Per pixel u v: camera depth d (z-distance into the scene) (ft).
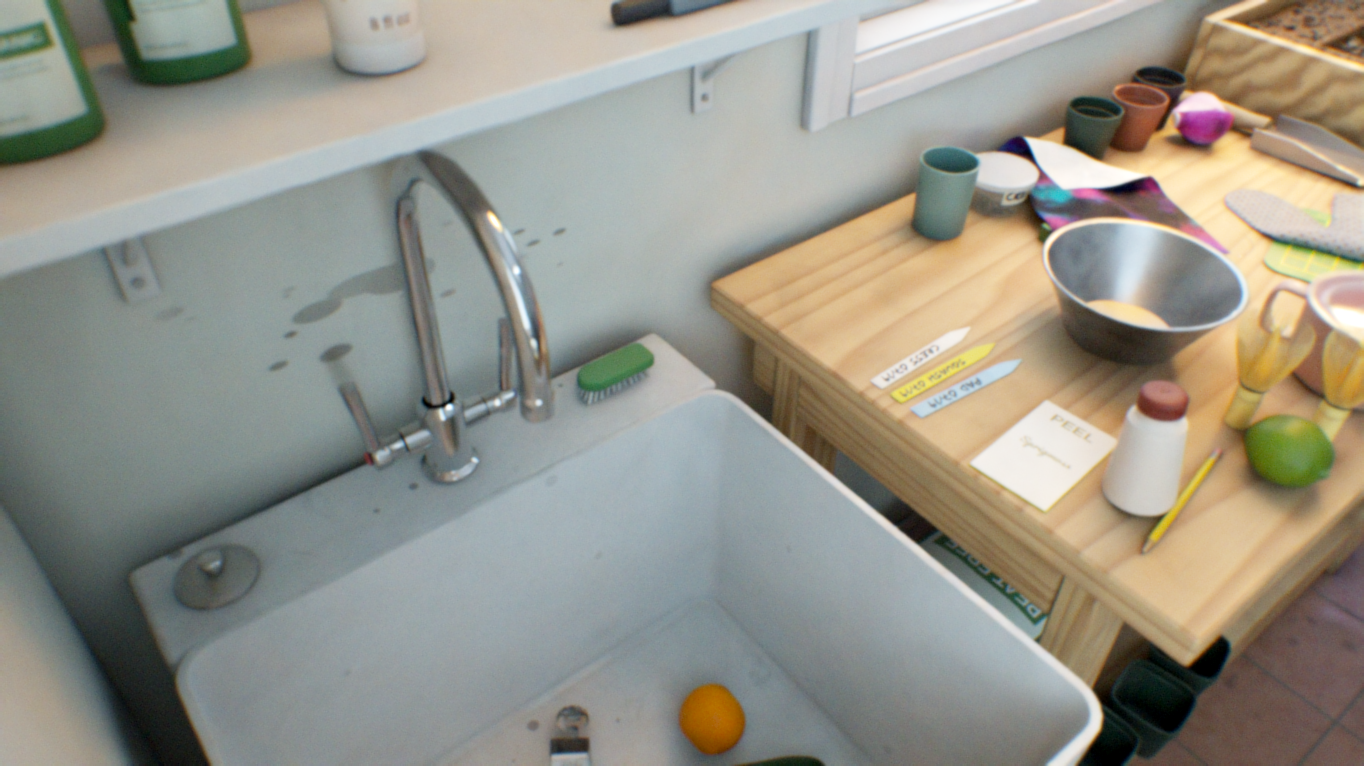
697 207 3.606
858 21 3.577
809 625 3.510
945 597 2.879
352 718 3.107
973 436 3.103
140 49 1.957
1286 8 5.237
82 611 2.875
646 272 3.615
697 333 3.981
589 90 2.145
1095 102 4.464
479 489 3.074
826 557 3.283
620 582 3.650
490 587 3.221
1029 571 3.071
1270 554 2.765
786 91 3.584
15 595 2.042
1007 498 2.909
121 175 1.741
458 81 2.058
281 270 2.713
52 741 1.690
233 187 1.772
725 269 3.885
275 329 2.794
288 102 1.970
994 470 2.982
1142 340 3.199
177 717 3.311
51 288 2.366
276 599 2.749
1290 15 5.160
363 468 3.132
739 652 3.841
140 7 1.906
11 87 1.686
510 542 3.180
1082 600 2.938
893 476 3.427
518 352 2.207
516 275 2.137
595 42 2.225
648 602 3.824
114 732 2.520
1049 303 3.647
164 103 1.956
